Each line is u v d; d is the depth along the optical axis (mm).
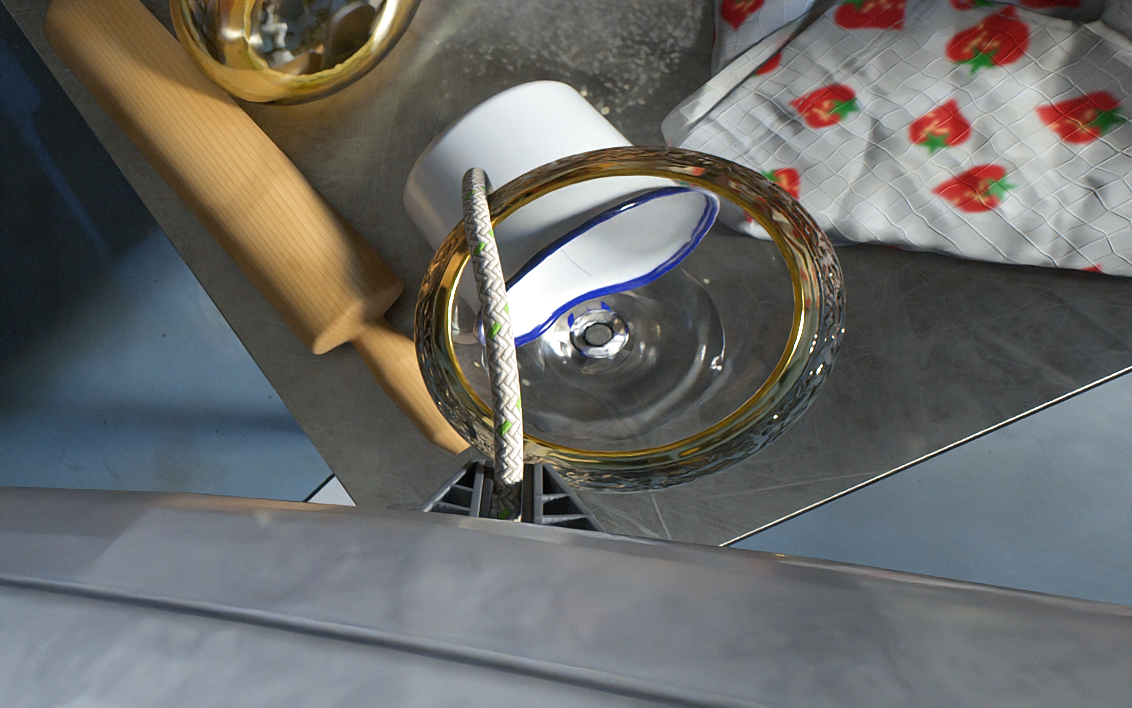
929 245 292
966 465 899
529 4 373
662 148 183
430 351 204
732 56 325
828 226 301
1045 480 866
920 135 288
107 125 507
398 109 408
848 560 957
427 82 400
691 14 340
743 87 321
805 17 314
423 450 407
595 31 359
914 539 925
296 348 442
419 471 408
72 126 1574
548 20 369
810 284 158
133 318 1510
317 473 1320
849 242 311
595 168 177
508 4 378
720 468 182
